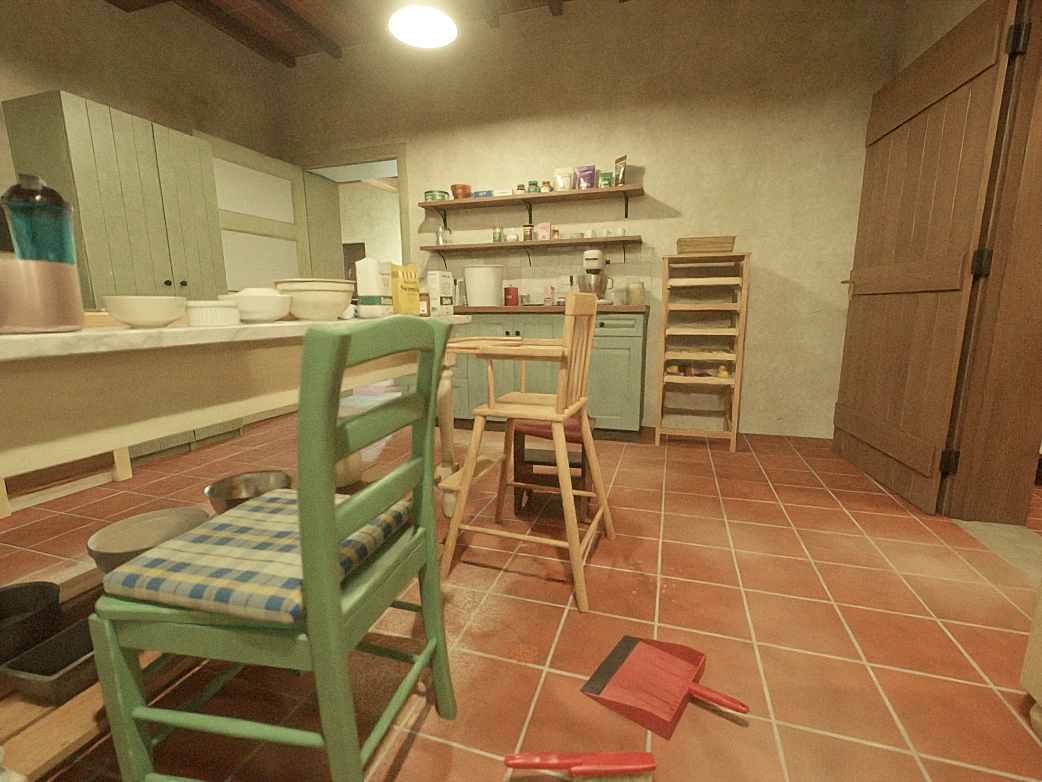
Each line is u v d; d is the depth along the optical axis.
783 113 2.958
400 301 1.507
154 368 0.827
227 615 0.695
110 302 0.762
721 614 1.381
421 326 0.788
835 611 1.391
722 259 2.967
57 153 2.358
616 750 0.960
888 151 2.400
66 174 2.365
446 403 1.934
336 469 1.848
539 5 3.254
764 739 0.982
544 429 1.872
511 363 3.256
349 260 8.157
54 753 0.752
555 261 3.537
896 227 2.310
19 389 0.657
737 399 2.865
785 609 1.402
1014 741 0.974
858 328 2.649
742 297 2.760
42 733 0.788
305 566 0.637
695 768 0.922
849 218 2.949
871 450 2.476
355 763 0.700
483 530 1.506
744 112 3.020
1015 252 1.766
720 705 1.016
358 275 1.364
